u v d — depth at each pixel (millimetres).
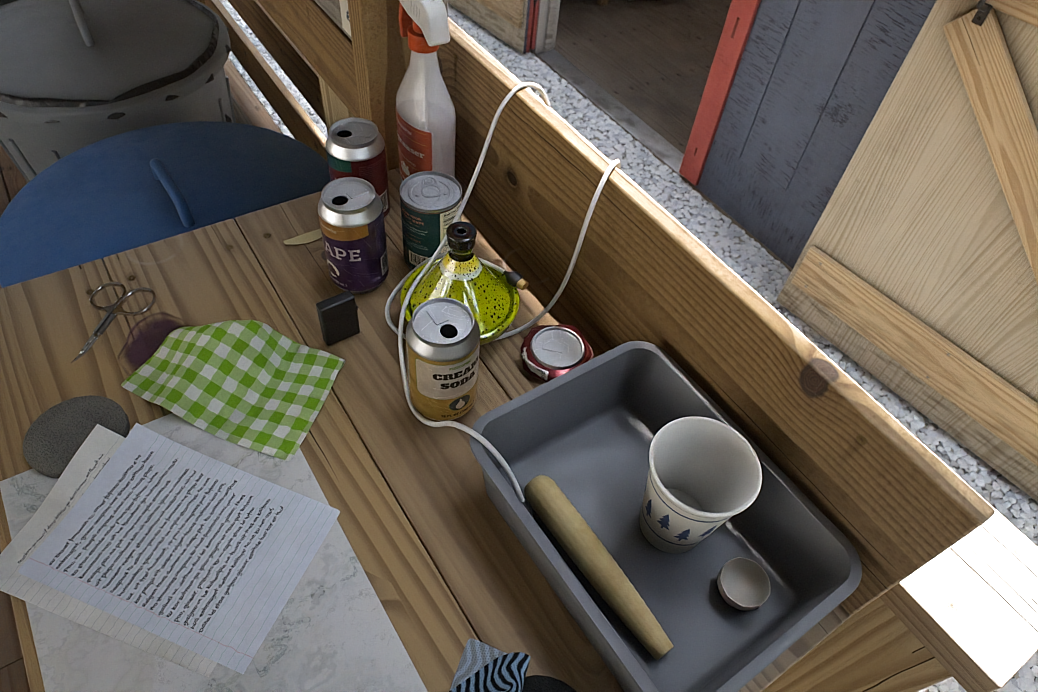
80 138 1373
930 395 1837
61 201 1121
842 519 549
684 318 623
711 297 581
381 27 774
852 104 1825
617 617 567
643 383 675
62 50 1388
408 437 663
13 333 699
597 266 713
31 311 719
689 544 584
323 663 528
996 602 565
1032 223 1435
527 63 2921
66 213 1103
